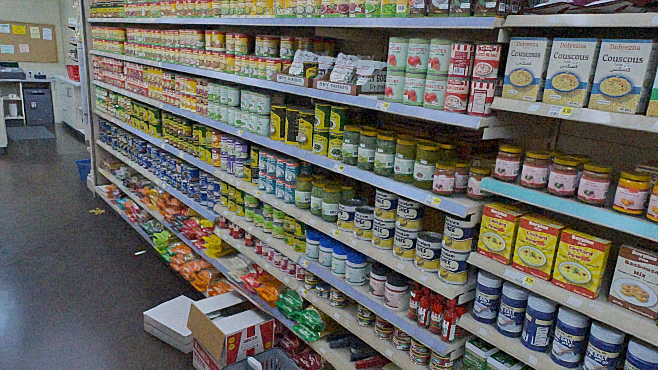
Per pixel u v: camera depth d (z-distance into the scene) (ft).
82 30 16.031
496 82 5.618
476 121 5.037
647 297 4.308
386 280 6.480
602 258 4.466
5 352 9.051
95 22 16.050
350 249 7.284
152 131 12.665
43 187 18.420
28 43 32.279
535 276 4.983
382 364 7.220
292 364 7.995
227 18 8.845
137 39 12.645
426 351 6.159
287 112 7.835
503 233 5.192
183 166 11.440
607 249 4.484
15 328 9.776
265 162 8.593
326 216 7.344
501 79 5.602
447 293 5.592
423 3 5.466
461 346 6.400
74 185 18.887
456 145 6.301
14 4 31.367
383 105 6.030
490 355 5.589
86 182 19.353
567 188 4.659
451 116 5.274
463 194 5.757
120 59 14.545
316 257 7.766
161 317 9.732
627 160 5.375
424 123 7.232
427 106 5.568
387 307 6.497
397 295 6.395
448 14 5.248
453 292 5.547
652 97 3.995
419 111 5.605
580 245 4.591
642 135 5.235
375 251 6.495
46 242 13.737
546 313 4.995
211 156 10.300
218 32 9.389
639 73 4.036
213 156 10.091
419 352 6.170
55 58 33.407
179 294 11.404
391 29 7.138
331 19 6.620
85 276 11.977
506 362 5.482
